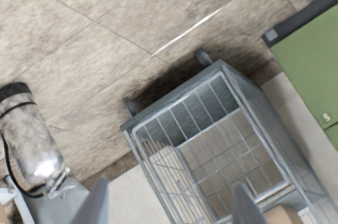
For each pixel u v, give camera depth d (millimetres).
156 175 3606
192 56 3763
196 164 4437
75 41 3053
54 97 3434
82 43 3096
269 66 4344
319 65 3749
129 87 3739
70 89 3438
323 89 3719
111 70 3463
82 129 3946
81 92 3524
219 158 4381
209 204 4254
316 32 3787
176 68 3805
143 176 4573
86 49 3160
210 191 4368
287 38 3848
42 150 2972
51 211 4293
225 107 4183
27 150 2979
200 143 4450
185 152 4482
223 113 4264
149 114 3713
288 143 4219
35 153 2966
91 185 4710
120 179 4637
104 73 3456
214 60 3950
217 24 3559
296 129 4214
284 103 4272
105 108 3837
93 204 190
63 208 4288
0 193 3841
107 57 3322
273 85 4320
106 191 198
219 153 4387
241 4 3485
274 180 4216
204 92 3802
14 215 4699
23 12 2680
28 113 3048
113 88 3657
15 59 2954
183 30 3441
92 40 3114
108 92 3672
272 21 3846
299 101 4236
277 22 3890
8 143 3056
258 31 3878
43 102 3427
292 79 3797
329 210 4054
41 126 3039
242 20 3655
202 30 3540
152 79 3786
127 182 4613
